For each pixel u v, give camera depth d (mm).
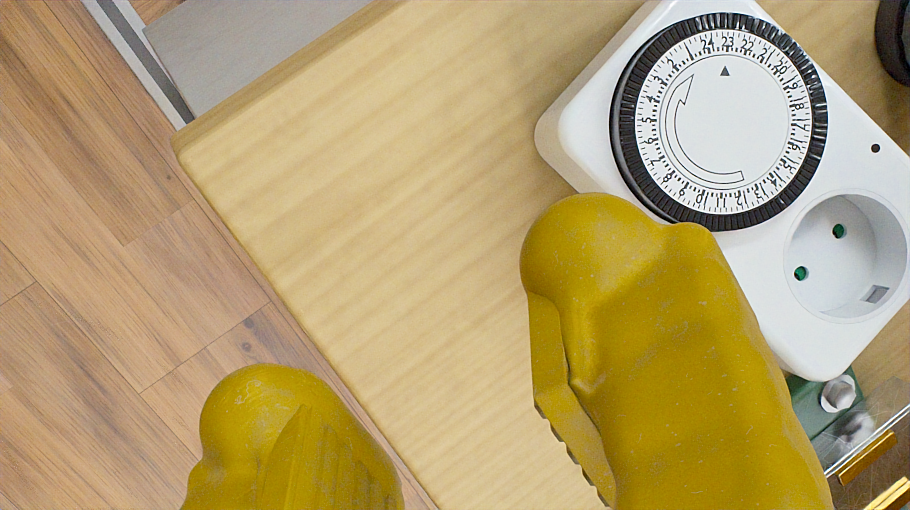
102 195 1029
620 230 148
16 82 965
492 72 309
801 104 277
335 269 311
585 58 320
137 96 1011
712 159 275
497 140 317
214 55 578
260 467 159
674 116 273
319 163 298
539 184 328
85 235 1036
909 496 394
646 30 279
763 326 289
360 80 294
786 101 276
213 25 684
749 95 275
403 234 316
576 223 149
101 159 1018
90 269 1049
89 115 1000
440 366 336
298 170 296
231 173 289
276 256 302
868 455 377
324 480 160
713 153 275
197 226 1077
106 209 1035
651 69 271
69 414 1090
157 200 1052
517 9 306
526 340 346
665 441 116
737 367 119
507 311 339
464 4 299
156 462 1147
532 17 308
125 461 1132
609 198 153
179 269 1085
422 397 338
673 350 128
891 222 295
